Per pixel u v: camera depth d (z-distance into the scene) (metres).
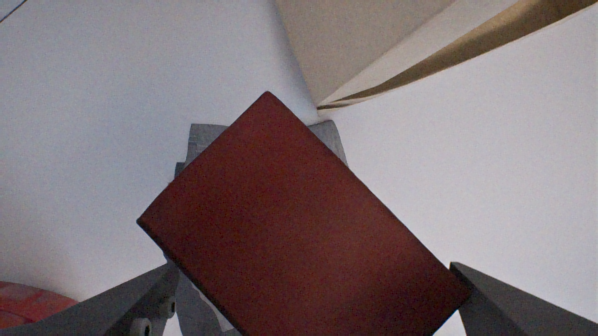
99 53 0.358
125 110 0.357
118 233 0.362
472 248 0.328
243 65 0.344
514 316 0.086
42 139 0.368
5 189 0.374
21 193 0.372
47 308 0.335
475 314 0.104
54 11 0.362
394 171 0.333
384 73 0.238
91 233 0.365
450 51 0.324
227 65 0.346
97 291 0.366
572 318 0.085
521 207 0.322
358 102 0.310
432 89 0.327
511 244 0.324
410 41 0.183
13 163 0.372
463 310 0.112
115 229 0.362
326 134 0.324
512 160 0.322
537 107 0.318
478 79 0.323
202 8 0.346
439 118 0.327
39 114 0.367
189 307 0.349
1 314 0.310
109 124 0.360
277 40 0.340
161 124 0.354
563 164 0.317
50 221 0.369
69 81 0.363
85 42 0.360
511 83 0.320
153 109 0.354
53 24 0.363
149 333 0.096
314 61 0.266
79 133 0.363
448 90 0.326
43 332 0.081
